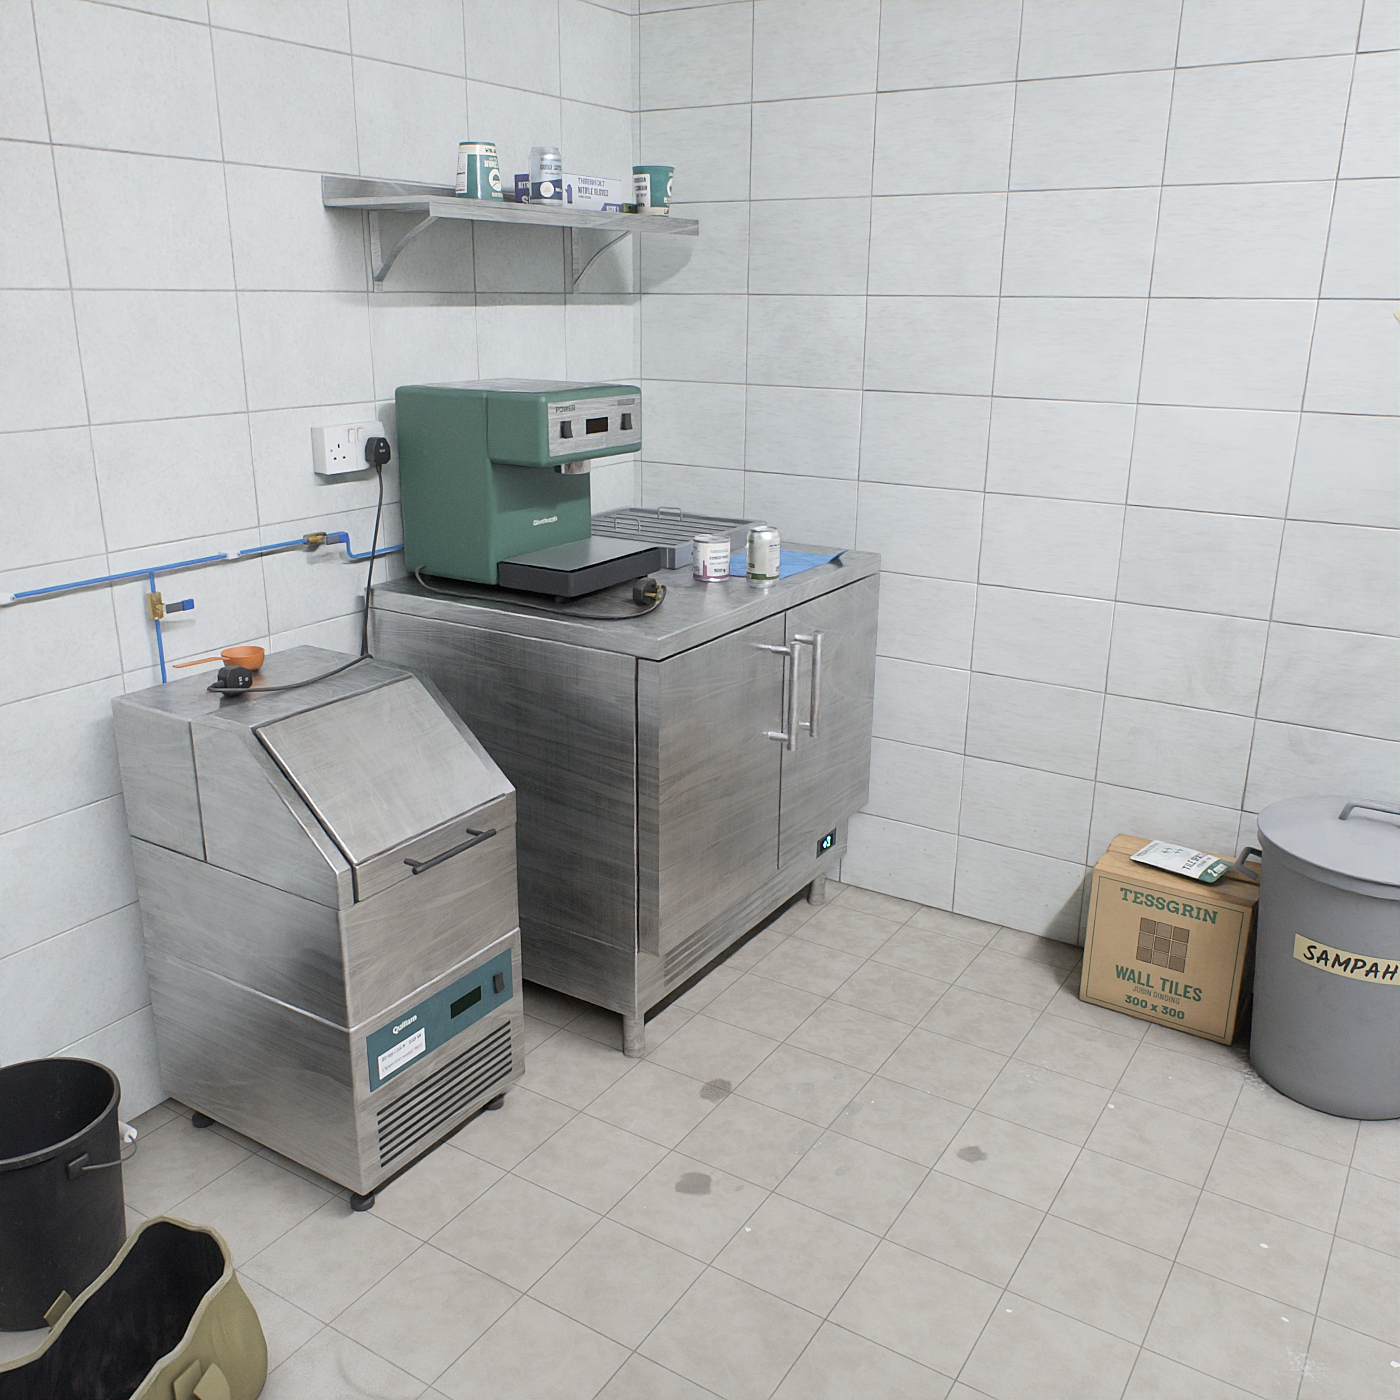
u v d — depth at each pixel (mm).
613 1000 2432
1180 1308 1899
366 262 2426
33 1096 1969
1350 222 2304
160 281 2074
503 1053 2274
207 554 2236
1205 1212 2097
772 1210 2092
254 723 1937
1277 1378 1779
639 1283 1936
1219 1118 2336
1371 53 2227
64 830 2095
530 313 2841
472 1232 2038
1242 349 2450
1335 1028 2289
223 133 2125
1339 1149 2255
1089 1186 2155
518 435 2326
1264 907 2383
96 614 2078
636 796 2278
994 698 2901
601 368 3090
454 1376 1769
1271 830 2341
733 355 3038
